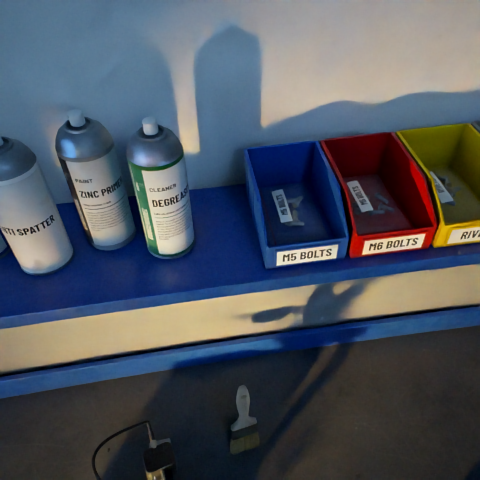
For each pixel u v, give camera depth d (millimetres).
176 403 975
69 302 562
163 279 585
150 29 561
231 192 707
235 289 582
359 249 594
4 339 906
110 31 556
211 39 579
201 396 984
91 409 971
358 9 585
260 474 876
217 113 648
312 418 948
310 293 962
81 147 518
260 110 655
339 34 601
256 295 939
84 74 585
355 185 673
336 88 652
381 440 917
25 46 555
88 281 585
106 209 577
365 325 1033
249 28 578
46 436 936
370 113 688
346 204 593
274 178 700
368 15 592
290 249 571
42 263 579
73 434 937
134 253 618
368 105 678
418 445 911
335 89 652
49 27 544
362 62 632
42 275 592
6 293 574
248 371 1023
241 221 660
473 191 691
